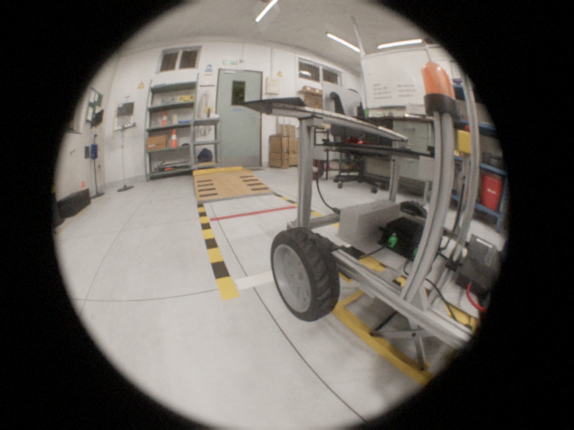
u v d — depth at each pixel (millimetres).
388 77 1613
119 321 250
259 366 248
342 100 407
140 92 2089
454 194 1068
